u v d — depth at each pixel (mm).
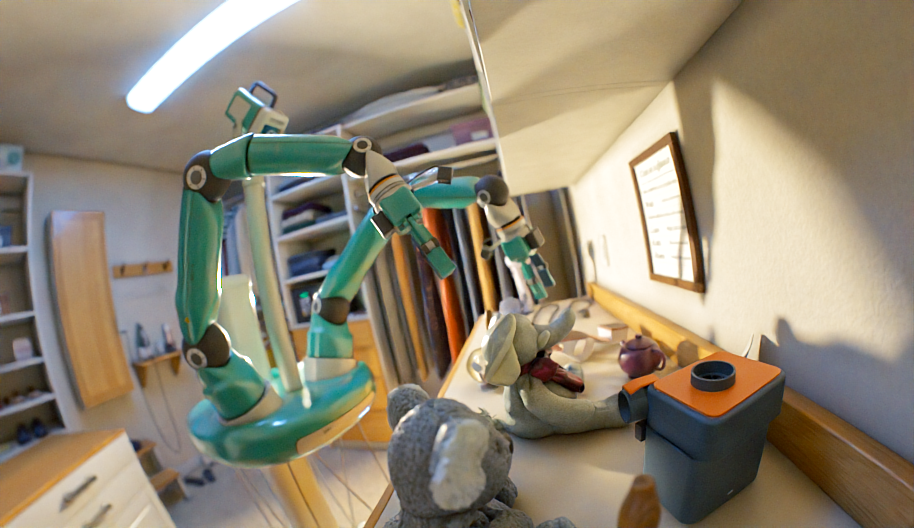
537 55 324
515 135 624
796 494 152
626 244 852
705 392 220
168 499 1254
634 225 757
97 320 1145
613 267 1031
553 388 453
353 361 822
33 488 264
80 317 1028
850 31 73
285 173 464
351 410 661
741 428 180
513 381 434
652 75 373
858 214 128
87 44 514
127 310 1480
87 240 1116
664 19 233
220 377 494
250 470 1737
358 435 1949
